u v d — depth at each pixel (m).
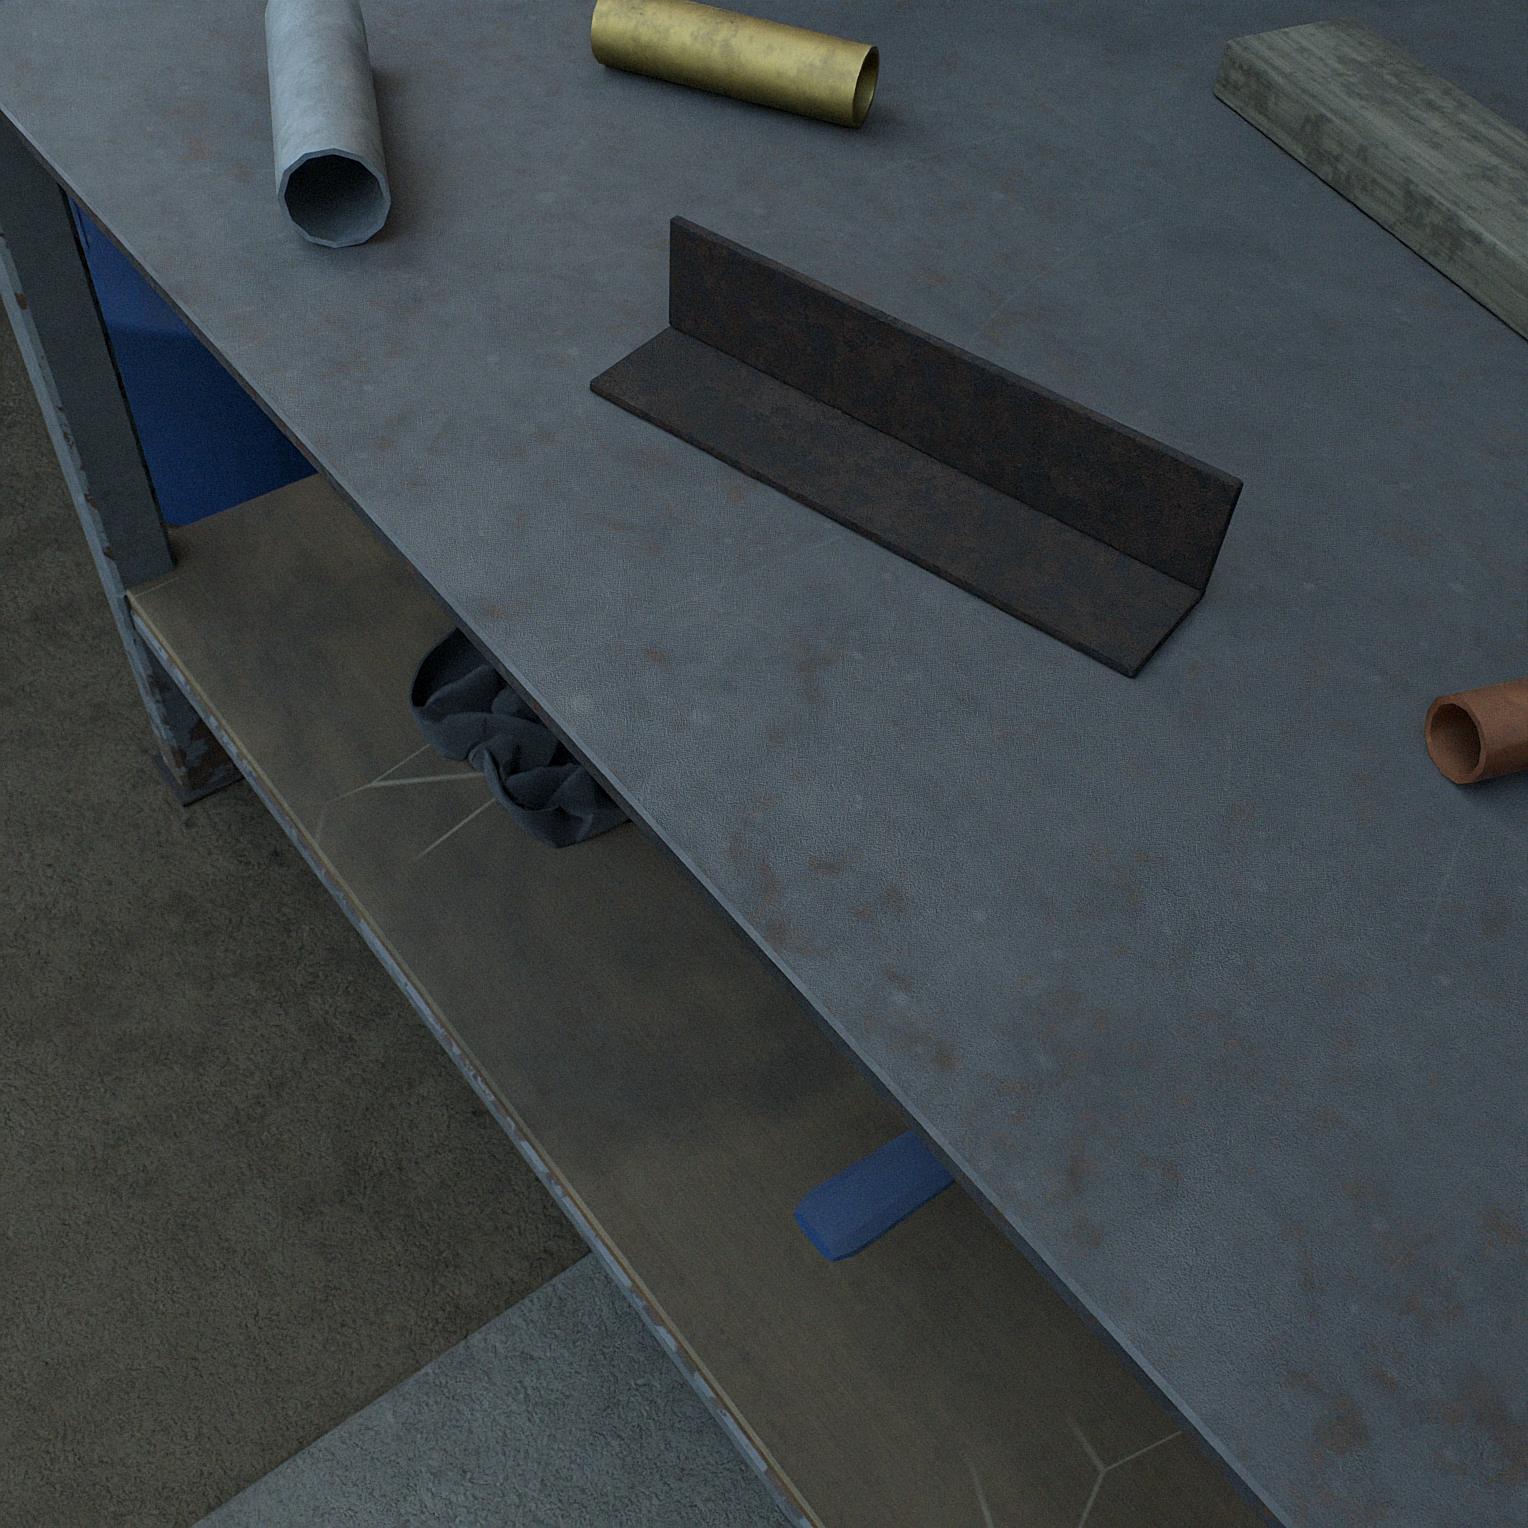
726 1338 0.716
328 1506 0.848
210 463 1.262
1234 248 0.542
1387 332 0.515
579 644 0.405
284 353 0.475
